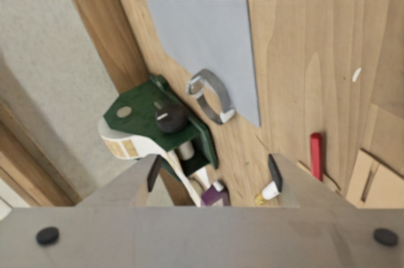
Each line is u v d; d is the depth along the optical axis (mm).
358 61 156
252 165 366
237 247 85
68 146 636
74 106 598
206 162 494
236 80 281
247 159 370
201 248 85
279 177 162
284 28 192
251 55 237
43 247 86
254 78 251
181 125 445
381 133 167
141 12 447
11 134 531
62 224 95
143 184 153
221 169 504
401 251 83
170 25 361
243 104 294
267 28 207
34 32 500
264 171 342
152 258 81
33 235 91
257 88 260
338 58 167
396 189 175
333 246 85
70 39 533
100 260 81
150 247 85
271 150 298
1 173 461
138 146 500
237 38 243
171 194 852
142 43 538
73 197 683
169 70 474
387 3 129
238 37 240
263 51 225
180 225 94
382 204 193
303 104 215
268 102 256
